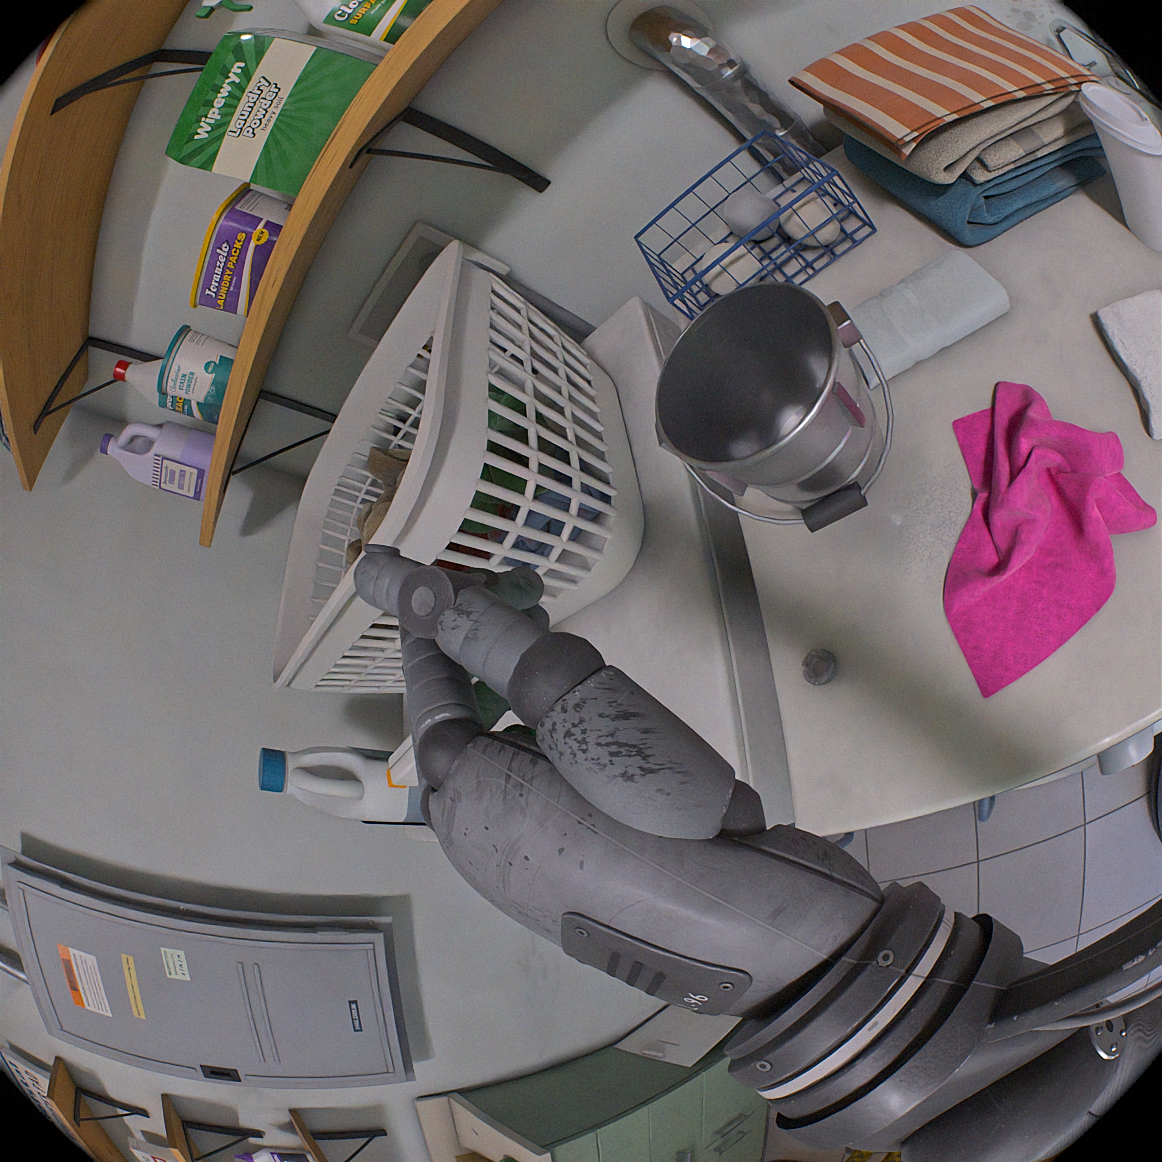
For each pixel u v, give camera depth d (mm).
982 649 255
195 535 875
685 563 484
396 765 351
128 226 414
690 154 519
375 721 1019
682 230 643
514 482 477
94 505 710
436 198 565
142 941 418
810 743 343
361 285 682
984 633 256
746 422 402
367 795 621
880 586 329
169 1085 281
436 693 114
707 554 479
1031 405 223
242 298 487
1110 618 180
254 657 889
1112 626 177
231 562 918
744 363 372
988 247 262
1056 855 608
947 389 303
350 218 566
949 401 301
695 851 80
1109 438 173
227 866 678
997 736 232
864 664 326
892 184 315
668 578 496
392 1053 593
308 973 596
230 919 579
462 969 877
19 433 410
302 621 761
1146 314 127
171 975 421
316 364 814
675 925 74
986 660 251
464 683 121
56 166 150
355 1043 565
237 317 672
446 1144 548
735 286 461
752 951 69
